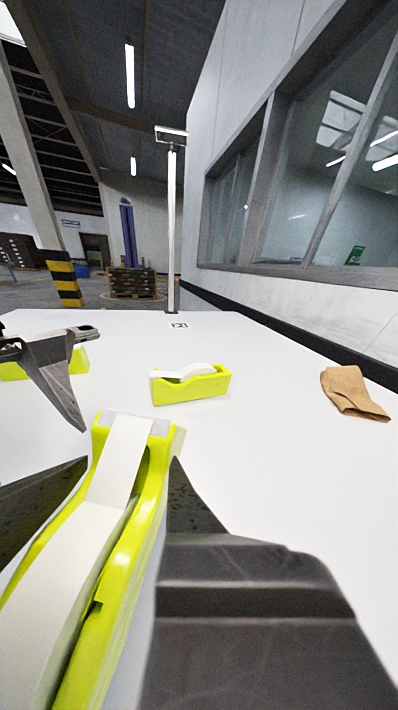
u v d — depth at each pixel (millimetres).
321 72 733
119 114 4872
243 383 375
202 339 583
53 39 3463
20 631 51
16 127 2236
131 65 3201
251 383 377
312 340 757
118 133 5827
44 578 58
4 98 2099
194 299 2451
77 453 215
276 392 355
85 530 70
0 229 16999
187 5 2814
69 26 3132
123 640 85
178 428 99
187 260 2595
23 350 115
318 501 189
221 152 1366
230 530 163
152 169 7873
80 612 60
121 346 490
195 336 603
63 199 16850
